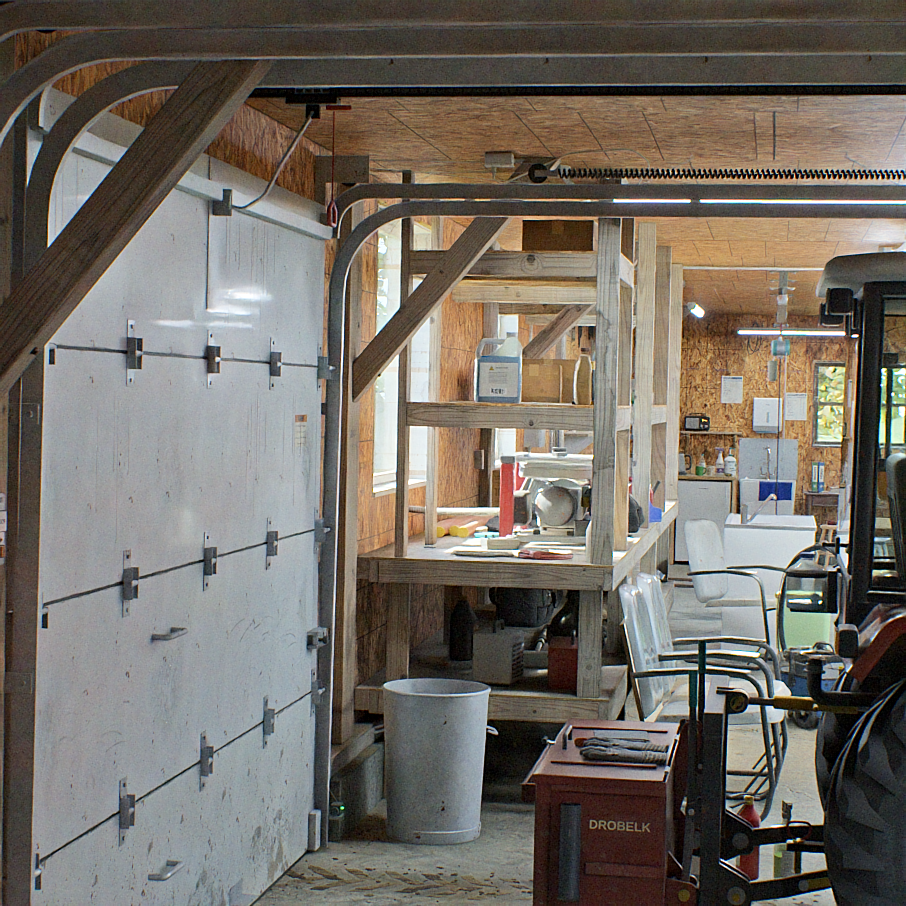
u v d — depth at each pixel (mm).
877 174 6667
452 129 6553
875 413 5185
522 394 10170
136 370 4926
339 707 7386
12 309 3923
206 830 5654
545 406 7674
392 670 7875
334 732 7392
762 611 11870
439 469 9757
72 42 3767
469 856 6948
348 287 7339
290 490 6538
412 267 7377
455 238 10061
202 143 3895
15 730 4159
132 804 4927
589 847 5391
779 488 19228
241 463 5925
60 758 4464
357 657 7921
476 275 7723
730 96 5297
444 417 7742
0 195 4011
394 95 5438
